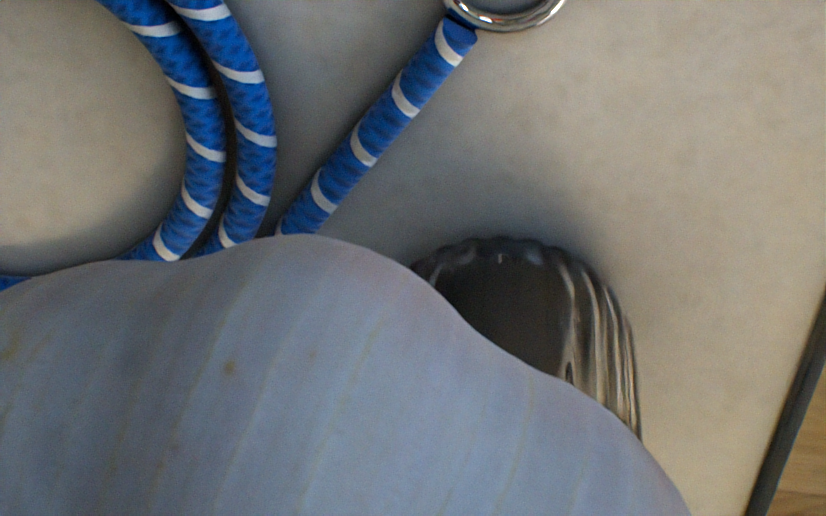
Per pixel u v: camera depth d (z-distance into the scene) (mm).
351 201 406
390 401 77
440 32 366
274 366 76
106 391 77
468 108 387
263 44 379
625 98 383
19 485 75
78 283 86
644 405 445
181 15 366
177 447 74
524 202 403
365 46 378
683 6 366
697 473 460
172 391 75
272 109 385
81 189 409
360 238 414
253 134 384
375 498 74
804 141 387
